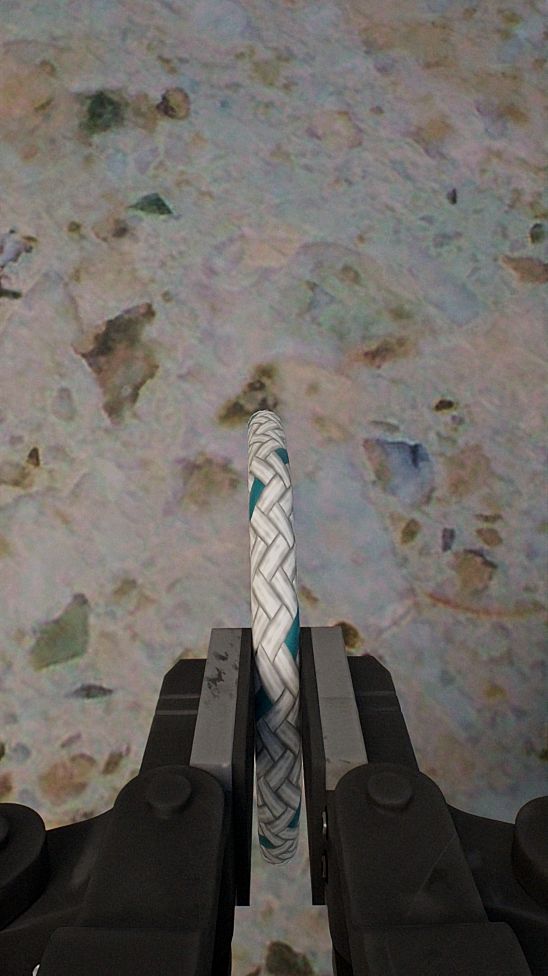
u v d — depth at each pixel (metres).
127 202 0.359
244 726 0.091
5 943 0.068
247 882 0.089
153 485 0.335
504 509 0.336
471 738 0.318
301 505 0.334
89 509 0.332
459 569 0.331
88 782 0.312
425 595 0.328
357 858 0.069
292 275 0.353
